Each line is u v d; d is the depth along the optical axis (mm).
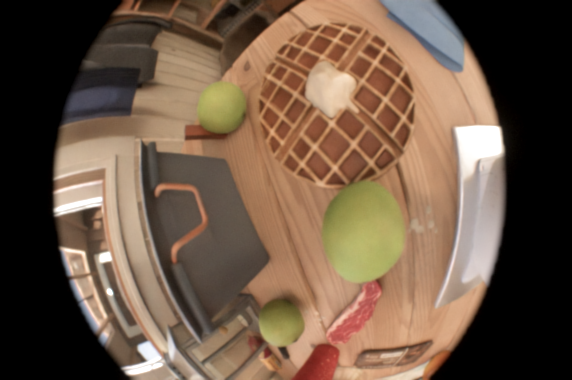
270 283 200
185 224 118
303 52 117
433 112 66
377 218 68
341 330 128
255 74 175
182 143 388
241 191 210
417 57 59
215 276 117
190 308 76
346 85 96
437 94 57
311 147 132
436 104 62
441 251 68
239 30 472
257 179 190
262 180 185
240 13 540
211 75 597
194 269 103
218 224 154
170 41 378
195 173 158
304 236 160
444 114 57
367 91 96
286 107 137
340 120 114
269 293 205
